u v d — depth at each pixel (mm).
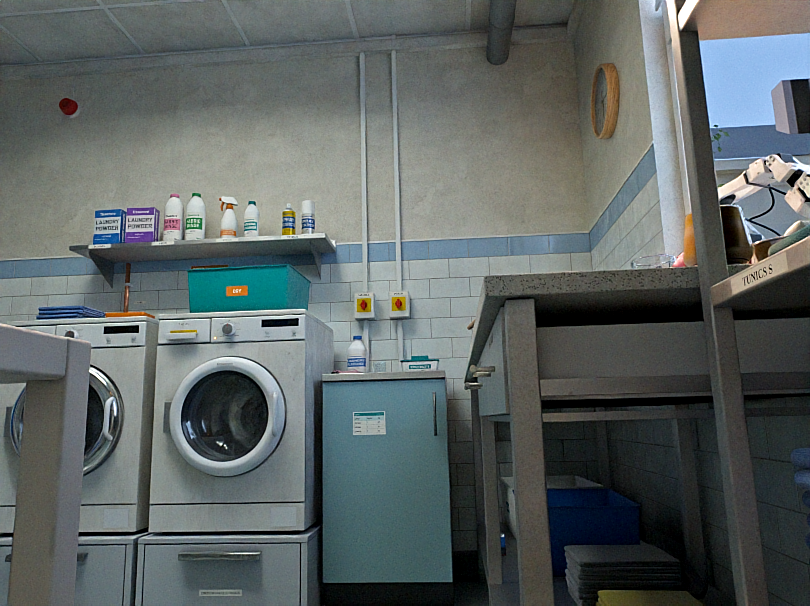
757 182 1144
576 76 3165
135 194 3255
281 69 3317
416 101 3219
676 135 2032
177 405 2323
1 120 3402
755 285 597
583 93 3023
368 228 3115
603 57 2625
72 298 3178
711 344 699
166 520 2298
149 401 2466
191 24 3152
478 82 3210
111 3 2981
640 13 2124
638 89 2174
